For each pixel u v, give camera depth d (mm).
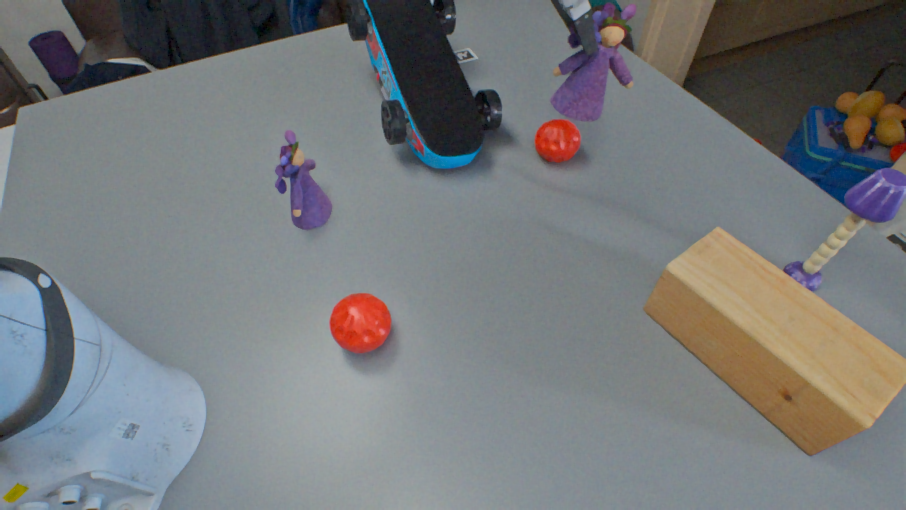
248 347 529
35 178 713
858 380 396
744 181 674
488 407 482
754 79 2330
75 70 1559
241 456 456
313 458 454
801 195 655
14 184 706
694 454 448
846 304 545
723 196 657
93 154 745
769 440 454
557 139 660
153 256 613
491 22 977
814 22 2354
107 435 374
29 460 350
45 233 642
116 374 372
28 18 1499
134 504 421
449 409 481
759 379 447
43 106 833
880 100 1430
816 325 429
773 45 2453
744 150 716
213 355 524
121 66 1259
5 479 359
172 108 816
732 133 741
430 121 659
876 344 415
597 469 442
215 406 488
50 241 633
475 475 442
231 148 744
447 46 726
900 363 403
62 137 775
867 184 449
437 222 638
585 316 544
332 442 463
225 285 582
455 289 571
